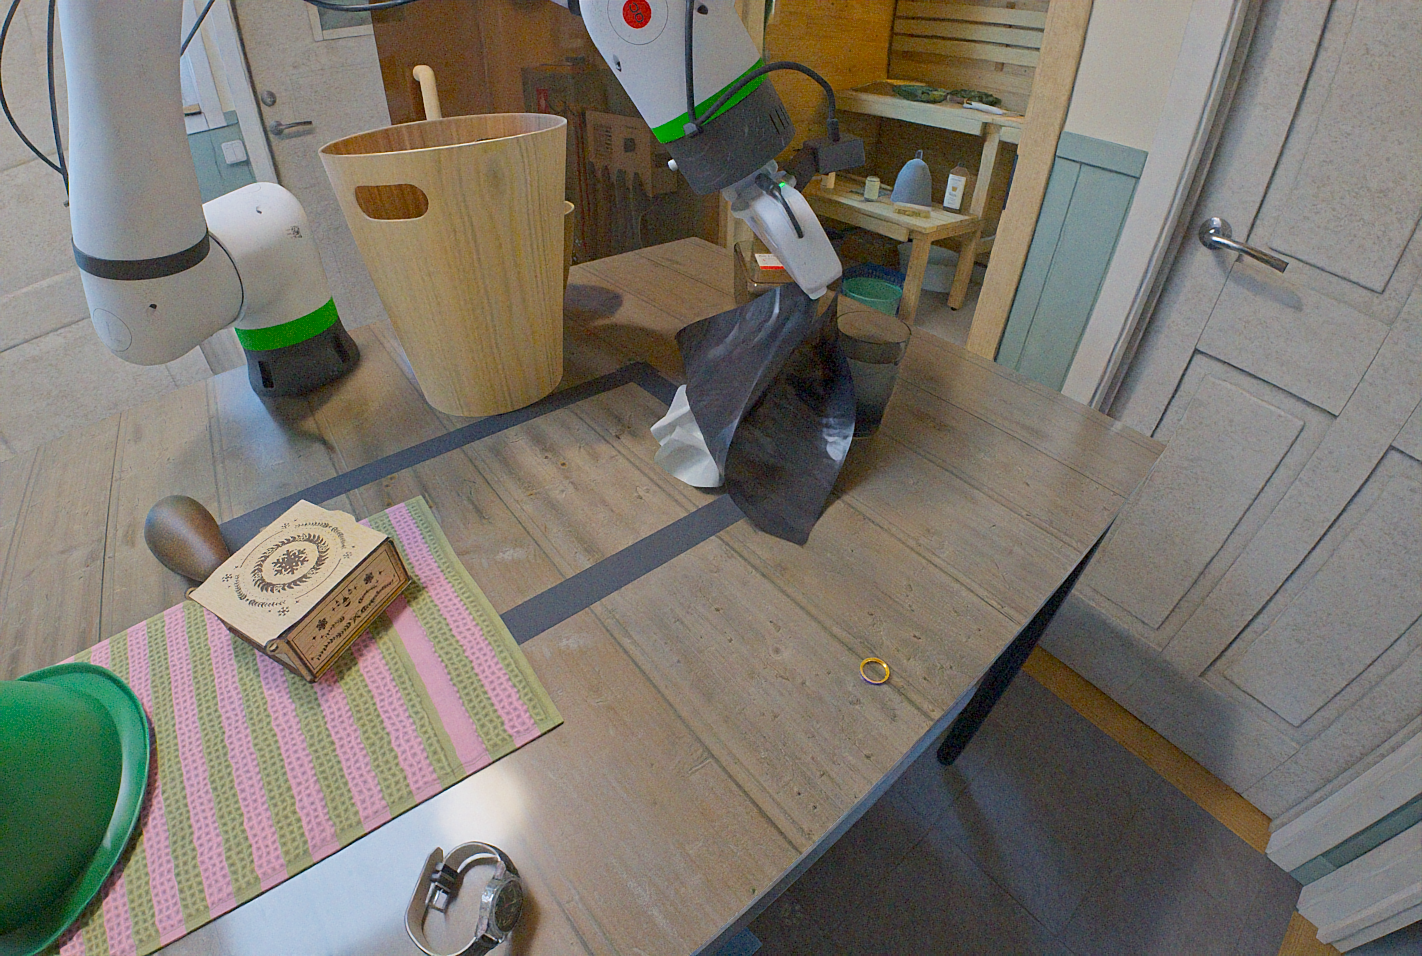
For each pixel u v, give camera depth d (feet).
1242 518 3.048
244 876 0.955
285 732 1.202
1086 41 2.503
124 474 1.917
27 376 4.279
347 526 1.475
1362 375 2.276
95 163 1.220
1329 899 2.653
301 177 6.338
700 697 1.336
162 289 1.529
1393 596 2.429
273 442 2.079
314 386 2.371
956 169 10.478
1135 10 2.261
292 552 1.396
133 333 1.550
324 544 1.423
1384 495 2.354
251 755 1.151
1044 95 2.761
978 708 3.443
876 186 8.804
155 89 1.220
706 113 1.318
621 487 1.906
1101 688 4.255
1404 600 2.383
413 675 1.342
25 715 0.898
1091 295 3.068
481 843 1.001
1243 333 2.686
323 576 1.340
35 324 4.149
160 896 0.895
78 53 1.041
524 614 1.506
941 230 8.249
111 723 1.127
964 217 8.560
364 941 0.906
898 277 9.953
